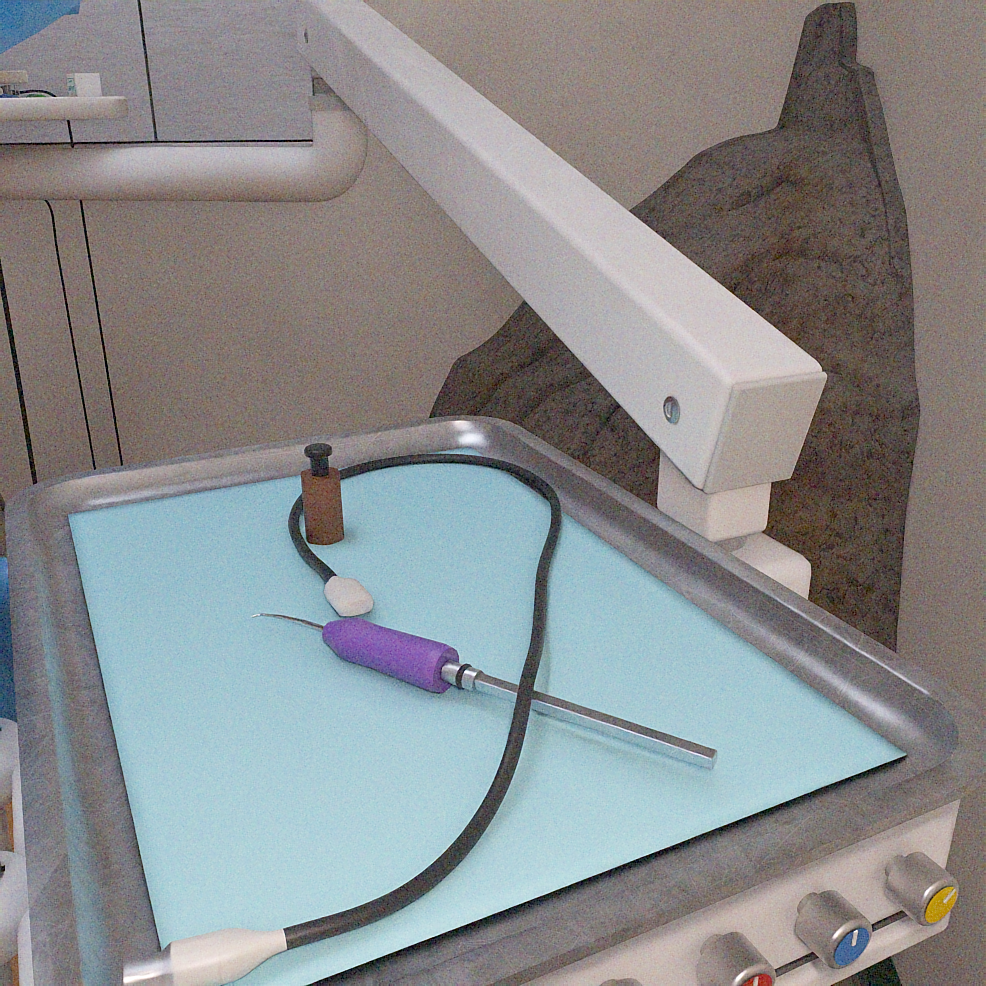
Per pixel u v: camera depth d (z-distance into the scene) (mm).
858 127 1452
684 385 412
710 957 256
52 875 229
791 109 1634
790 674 325
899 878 282
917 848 296
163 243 1829
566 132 1699
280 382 1914
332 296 1842
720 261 1460
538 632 337
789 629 344
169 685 322
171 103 1685
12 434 2003
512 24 1641
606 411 1516
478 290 1816
